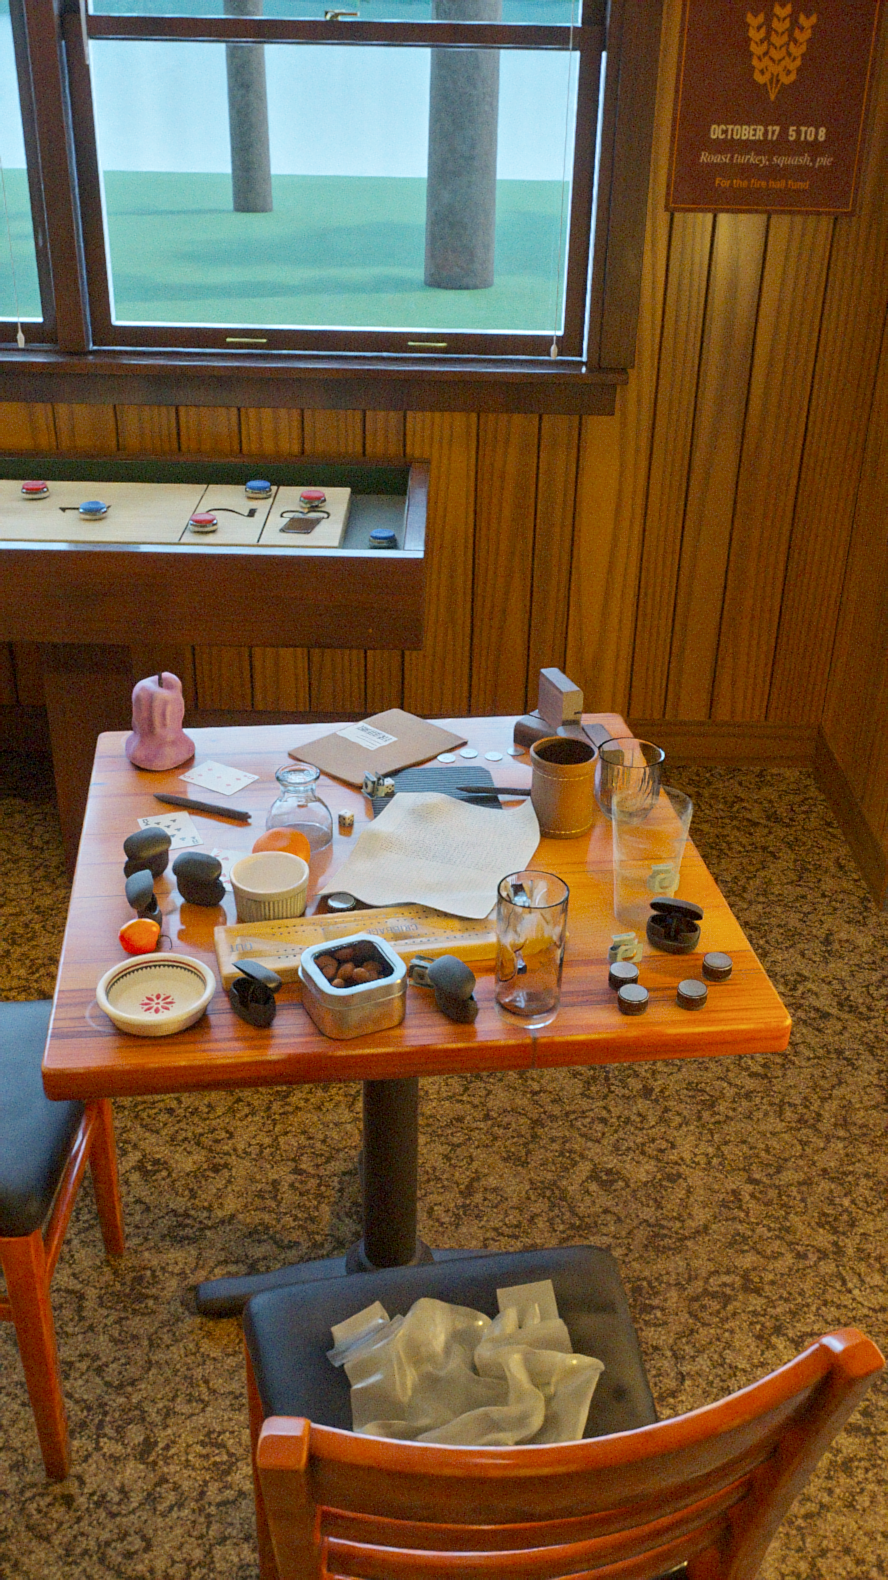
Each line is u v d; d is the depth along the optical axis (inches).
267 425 129.35
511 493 132.07
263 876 66.54
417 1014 59.05
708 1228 89.53
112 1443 75.33
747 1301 84.51
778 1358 80.96
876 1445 76.15
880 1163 94.93
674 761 144.54
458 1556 42.53
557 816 71.06
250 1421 62.55
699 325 124.92
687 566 135.21
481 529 133.71
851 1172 94.13
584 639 138.79
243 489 122.56
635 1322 82.98
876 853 122.64
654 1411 56.26
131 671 112.51
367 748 79.79
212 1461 74.51
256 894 63.34
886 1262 87.38
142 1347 80.74
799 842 131.68
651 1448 37.64
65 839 119.70
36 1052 73.72
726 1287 85.41
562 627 138.20
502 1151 95.21
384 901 66.33
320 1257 86.82
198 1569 69.36
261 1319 59.42
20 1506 72.07
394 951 61.44
